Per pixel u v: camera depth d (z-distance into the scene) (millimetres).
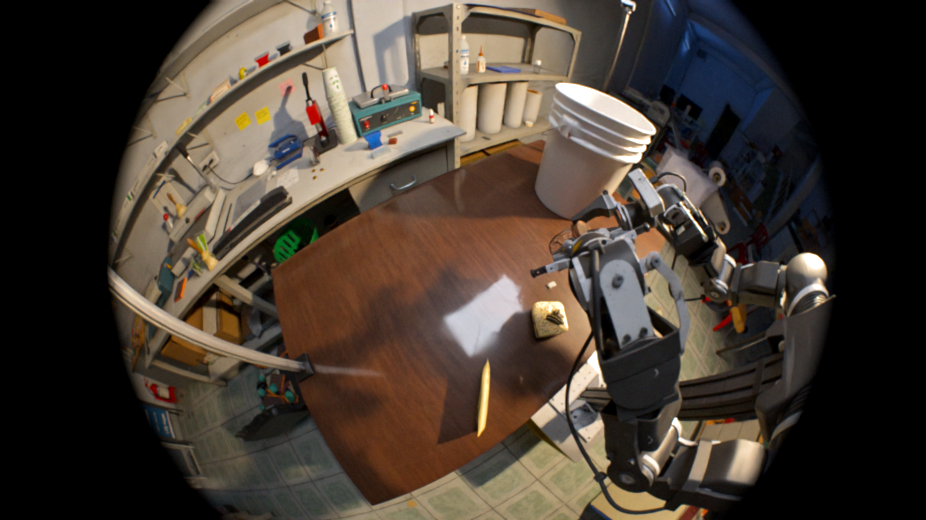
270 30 258
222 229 488
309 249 564
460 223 631
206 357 559
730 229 1868
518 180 750
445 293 516
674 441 98
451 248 584
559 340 461
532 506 588
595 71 1610
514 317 490
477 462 762
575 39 761
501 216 652
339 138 763
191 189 411
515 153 850
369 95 712
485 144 1136
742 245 1012
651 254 127
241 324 806
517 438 836
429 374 415
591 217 381
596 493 579
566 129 435
